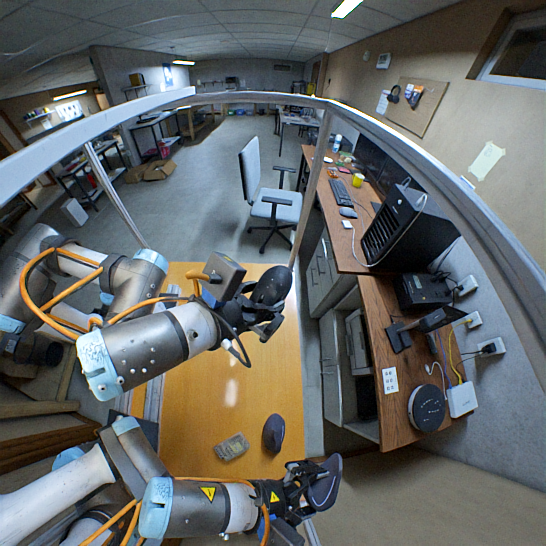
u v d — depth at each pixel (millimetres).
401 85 987
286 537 82
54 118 2242
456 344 616
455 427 496
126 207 2170
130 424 179
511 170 409
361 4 631
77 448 157
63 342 895
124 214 450
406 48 781
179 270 678
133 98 2077
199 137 3940
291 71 4589
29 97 1509
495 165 483
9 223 1867
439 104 715
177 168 2835
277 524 98
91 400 864
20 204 1894
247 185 1241
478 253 60
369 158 1267
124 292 193
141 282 211
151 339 133
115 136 5090
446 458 457
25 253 133
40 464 304
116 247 1741
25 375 609
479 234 61
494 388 387
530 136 292
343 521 296
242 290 331
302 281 1646
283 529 92
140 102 119
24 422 395
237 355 191
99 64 1191
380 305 737
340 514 330
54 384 706
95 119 78
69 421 629
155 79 2400
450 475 344
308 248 1875
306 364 1237
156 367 130
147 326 140
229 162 2967
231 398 445
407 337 636
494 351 408
